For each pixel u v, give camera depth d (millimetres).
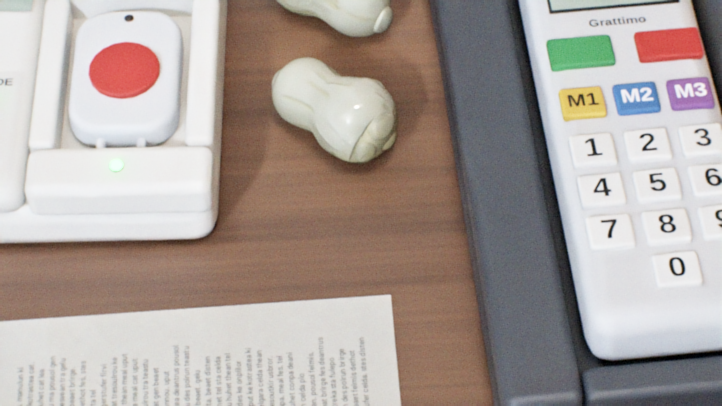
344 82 680
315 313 656
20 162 658
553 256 628
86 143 671
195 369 643
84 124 665
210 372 643
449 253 671
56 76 678
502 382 601
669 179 622
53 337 652
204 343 650
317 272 667
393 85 717
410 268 667
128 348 649
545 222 636
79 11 707
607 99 646
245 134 704
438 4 699
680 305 597
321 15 722
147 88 672
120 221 662
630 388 597
